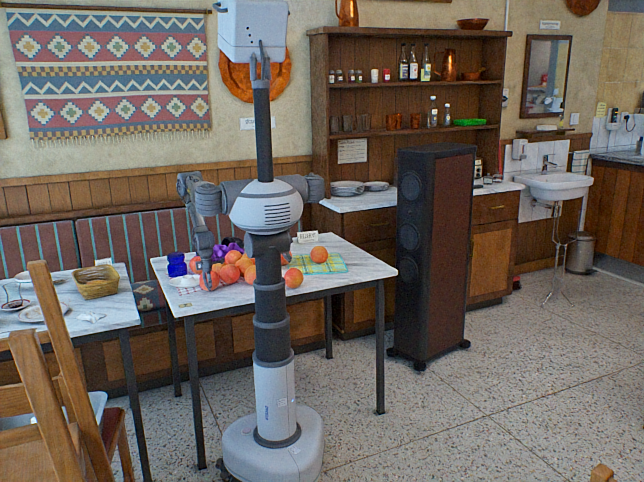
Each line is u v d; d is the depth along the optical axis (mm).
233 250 2389
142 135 2879
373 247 3135
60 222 2760
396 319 3005
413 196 2729
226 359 2920
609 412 2560
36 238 2717
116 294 2134
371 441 2387
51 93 2633
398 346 3038
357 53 3252
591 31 4027
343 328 3222
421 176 2647
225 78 2958
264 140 1675
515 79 3843
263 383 1907
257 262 1809
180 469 2236
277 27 1596
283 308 1864
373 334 3389
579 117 4209
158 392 2797
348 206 3001
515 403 2645
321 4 3103
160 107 2868
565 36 3903
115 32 2682
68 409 1380
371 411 2603
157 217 2949
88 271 2251
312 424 2094
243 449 1959
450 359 3071
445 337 3020
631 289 4022
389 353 3064
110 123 2778
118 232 2878
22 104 2609
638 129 4145
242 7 1522
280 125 3191
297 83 3167
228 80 2968
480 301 3621
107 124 2774
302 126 3252
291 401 1962
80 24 2609
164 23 2766
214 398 2734
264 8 1549
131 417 2591
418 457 2281
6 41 2516
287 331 1890
